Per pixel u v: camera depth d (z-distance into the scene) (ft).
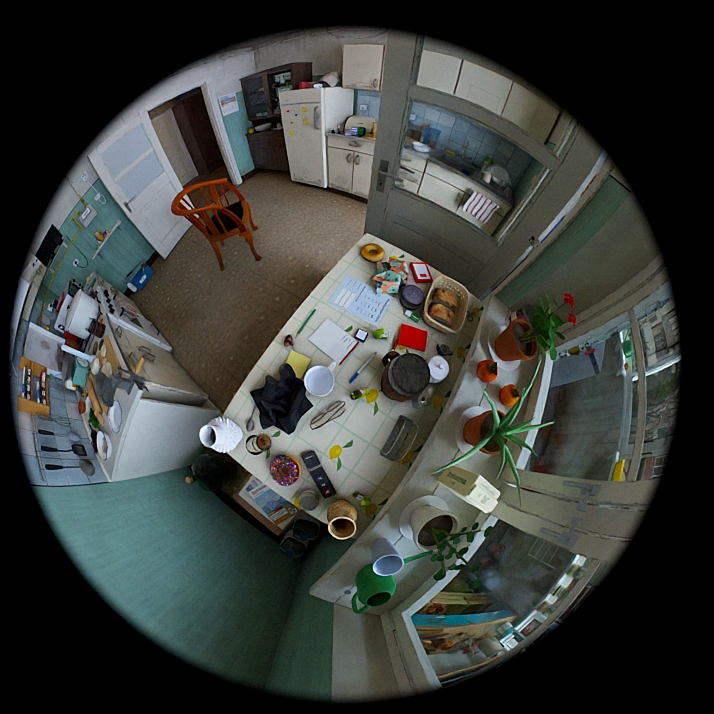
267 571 2.395
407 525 1.536
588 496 0.472
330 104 2.830
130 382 1.833
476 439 1.465
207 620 0.656
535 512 0.974
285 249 5.723
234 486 4.087
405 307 2.513
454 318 2.508
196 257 5.737
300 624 1.124
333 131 3.721
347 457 2.099
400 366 1.747
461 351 2.416
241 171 6.488
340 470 2.063
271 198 6.512
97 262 3.027
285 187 6.736
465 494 1.191
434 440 1.779
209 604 0.971
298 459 2.080
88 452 1.299
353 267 2.672
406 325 2.408
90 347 1.979
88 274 2.827
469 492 1.171
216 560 1.938
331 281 2.606
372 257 2.607
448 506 1.608
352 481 2.034
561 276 1.230
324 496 1.927
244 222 4.333
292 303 5.247
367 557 1.471
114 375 1.531
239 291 5.337
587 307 1.141
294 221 6.075
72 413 1.312
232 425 1.869
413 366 1.748
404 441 2.148
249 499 2.784
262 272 5.498
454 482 1.420
